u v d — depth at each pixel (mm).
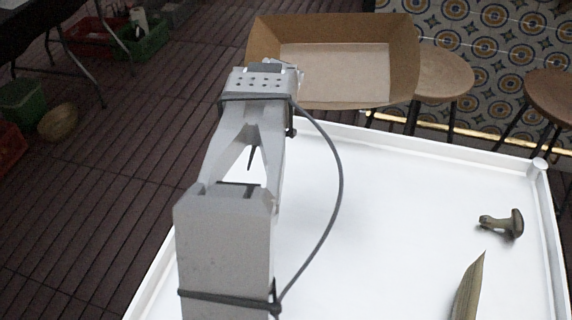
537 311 420
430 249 488
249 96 295
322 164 594
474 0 1414
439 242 495
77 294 1391
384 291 450
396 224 516
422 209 532
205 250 217
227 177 578
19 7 1454
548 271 455
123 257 1508
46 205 1690
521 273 457
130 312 408
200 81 2339
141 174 1821
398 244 494
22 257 1496
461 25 1497
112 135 2016
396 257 481
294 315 432
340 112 2117
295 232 510
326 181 571
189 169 1839
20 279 1425
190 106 2172
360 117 1940
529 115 1666
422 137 1914
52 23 1621
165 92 2269
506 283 449
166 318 429
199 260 219
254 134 299
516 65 1533
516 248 483
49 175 1820
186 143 1969
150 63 2500
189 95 2243
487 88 1645
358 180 571
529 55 1486
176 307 439
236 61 2488
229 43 2652
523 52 1486
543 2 1329
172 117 2108
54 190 1753
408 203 540
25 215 1654
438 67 1241
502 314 422
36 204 1694
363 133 613
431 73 1216
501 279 453
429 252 485
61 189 1757
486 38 1499
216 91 2265
